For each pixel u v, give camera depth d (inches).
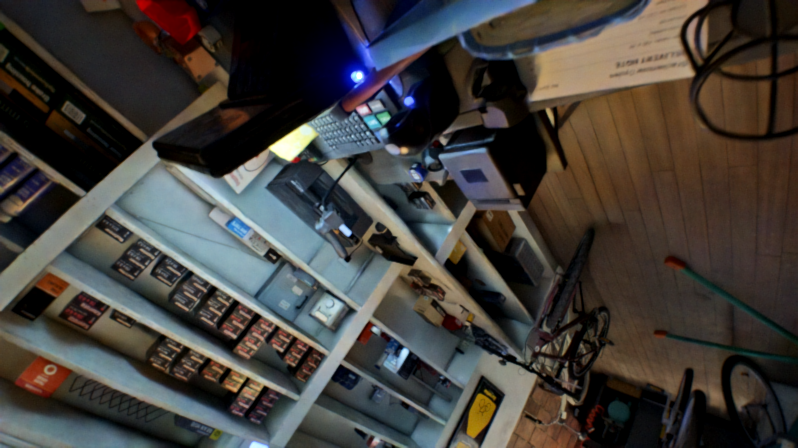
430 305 83.24
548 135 25.81
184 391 53.33
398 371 76.37
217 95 48.77
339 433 77.29
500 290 83.45
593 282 94.13
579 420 163.43
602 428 154.38
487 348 77.13
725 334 77.76
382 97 25.17
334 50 25.01
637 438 129.67
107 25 47.71
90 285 41.20
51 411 42.93
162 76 52.64
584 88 16.38
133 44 49.92
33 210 43.74
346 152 36.58
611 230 72.57
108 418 49.83
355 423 67.57
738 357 78.24
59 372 39.47
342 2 20.76
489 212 77.39
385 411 85.83
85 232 47.25
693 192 53.50
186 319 56.57
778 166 42.46
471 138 26.11
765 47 11.01
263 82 23.33
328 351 62.86
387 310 84.47
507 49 12.31
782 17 9.11
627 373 136.08
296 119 20.64
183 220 55.69
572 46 15.07
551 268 94.07
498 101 17.19
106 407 49.66
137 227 43.64
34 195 37.46
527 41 11.87
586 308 109.62
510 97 17.02
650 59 13.62
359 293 73.34
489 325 74.61
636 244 71.46
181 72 54.28
